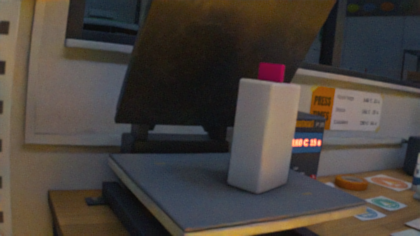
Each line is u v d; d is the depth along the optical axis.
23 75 0.824
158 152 0.875
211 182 0.688
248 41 0.746
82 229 0.710
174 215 0.514
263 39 0.757
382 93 1.482
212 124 0.870
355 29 6.260
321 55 1.390
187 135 0.981
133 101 0.739
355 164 1.464
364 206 0.663
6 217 0.465
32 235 0.883
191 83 0.765
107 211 0.820
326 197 0.668
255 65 0.797
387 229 0.880
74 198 0.863
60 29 0.851
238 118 0.664
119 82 0.945
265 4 0.700
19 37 0.805
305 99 1.268
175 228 0.496
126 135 0.892
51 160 0.886
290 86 0.672
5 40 0.435
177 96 0.774
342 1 1.328
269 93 0.625
